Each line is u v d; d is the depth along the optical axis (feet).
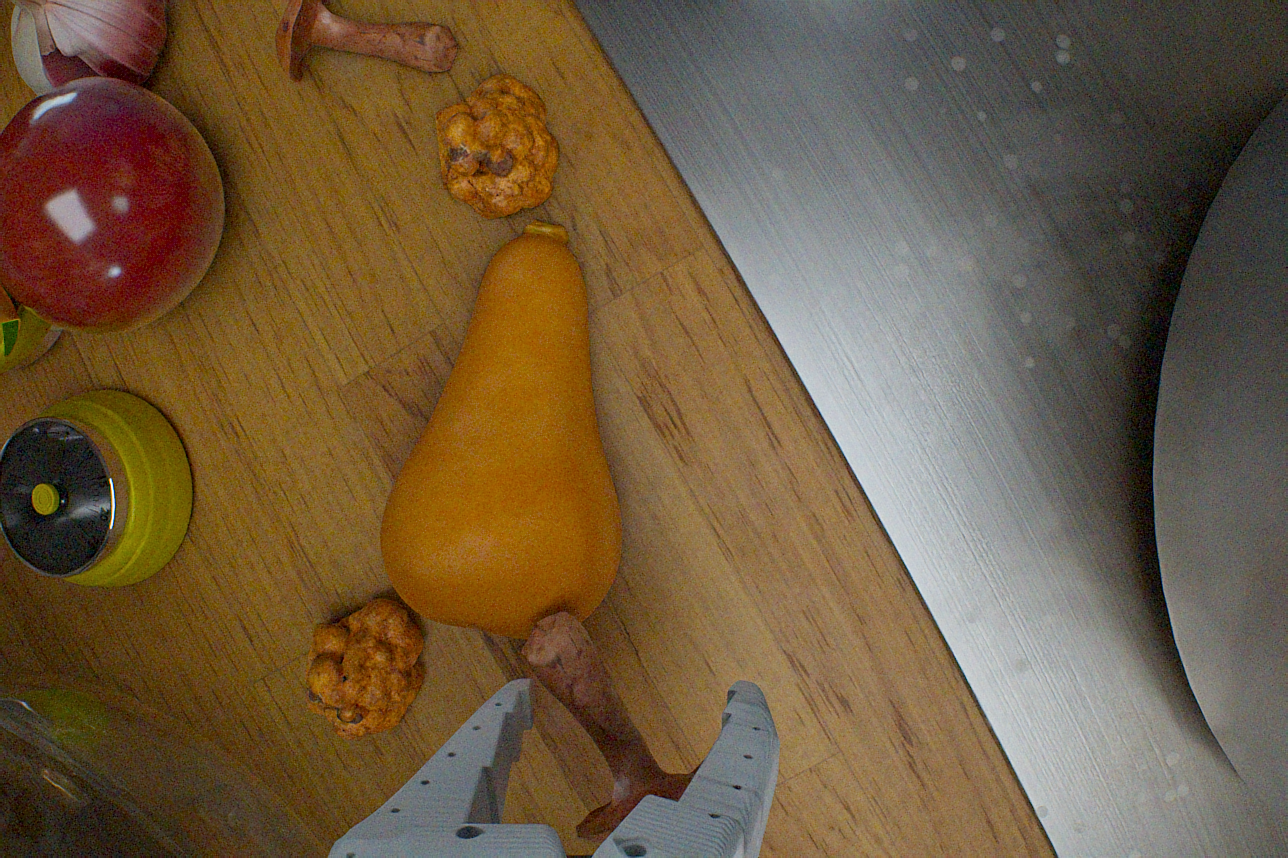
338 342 0.887
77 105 0.663
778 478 0.864
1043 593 0.838
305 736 0.911
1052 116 0.815
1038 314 0.826
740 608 0.872
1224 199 0.708
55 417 0.793
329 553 0.898
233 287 0.892
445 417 0.727
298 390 0.893
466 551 0.664
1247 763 0.695
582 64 0.857
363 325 0.885
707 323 0.861
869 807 0.873
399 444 0.888
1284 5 0.788
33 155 0.639
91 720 0.930
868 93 0.827
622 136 0.858
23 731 0.939
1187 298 0.720
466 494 0.672
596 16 0.841
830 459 0.860
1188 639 0.724
